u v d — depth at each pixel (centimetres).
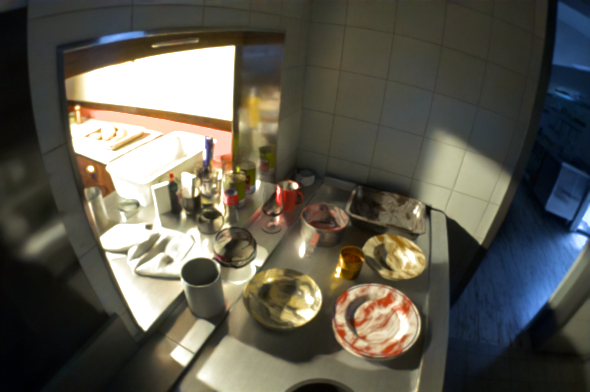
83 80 181.2
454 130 105.2
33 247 29.7
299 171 132.2
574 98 260.4
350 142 126.9
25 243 28.1
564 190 260.4
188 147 143.8
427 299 79.6
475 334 154.8
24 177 26.7
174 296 68.0
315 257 95.1
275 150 113.0
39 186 29.6
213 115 148.3
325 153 134.2
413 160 118.8
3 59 17.9
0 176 22.5
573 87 278.3
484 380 121.8
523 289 187.1
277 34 90.5
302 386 56.4
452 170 113.1
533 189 332.3
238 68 104.1
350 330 67.1
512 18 71.1
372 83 110.8
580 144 264.7
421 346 65.6
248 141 115.9
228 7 58.5
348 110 120.4
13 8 16.0
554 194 271.0
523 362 125.4
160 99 157.5
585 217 310.3
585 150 249.8
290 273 81.7
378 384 56.5
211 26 56.1
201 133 157.0
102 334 44.5
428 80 100.6
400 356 63.3
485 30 79.7
